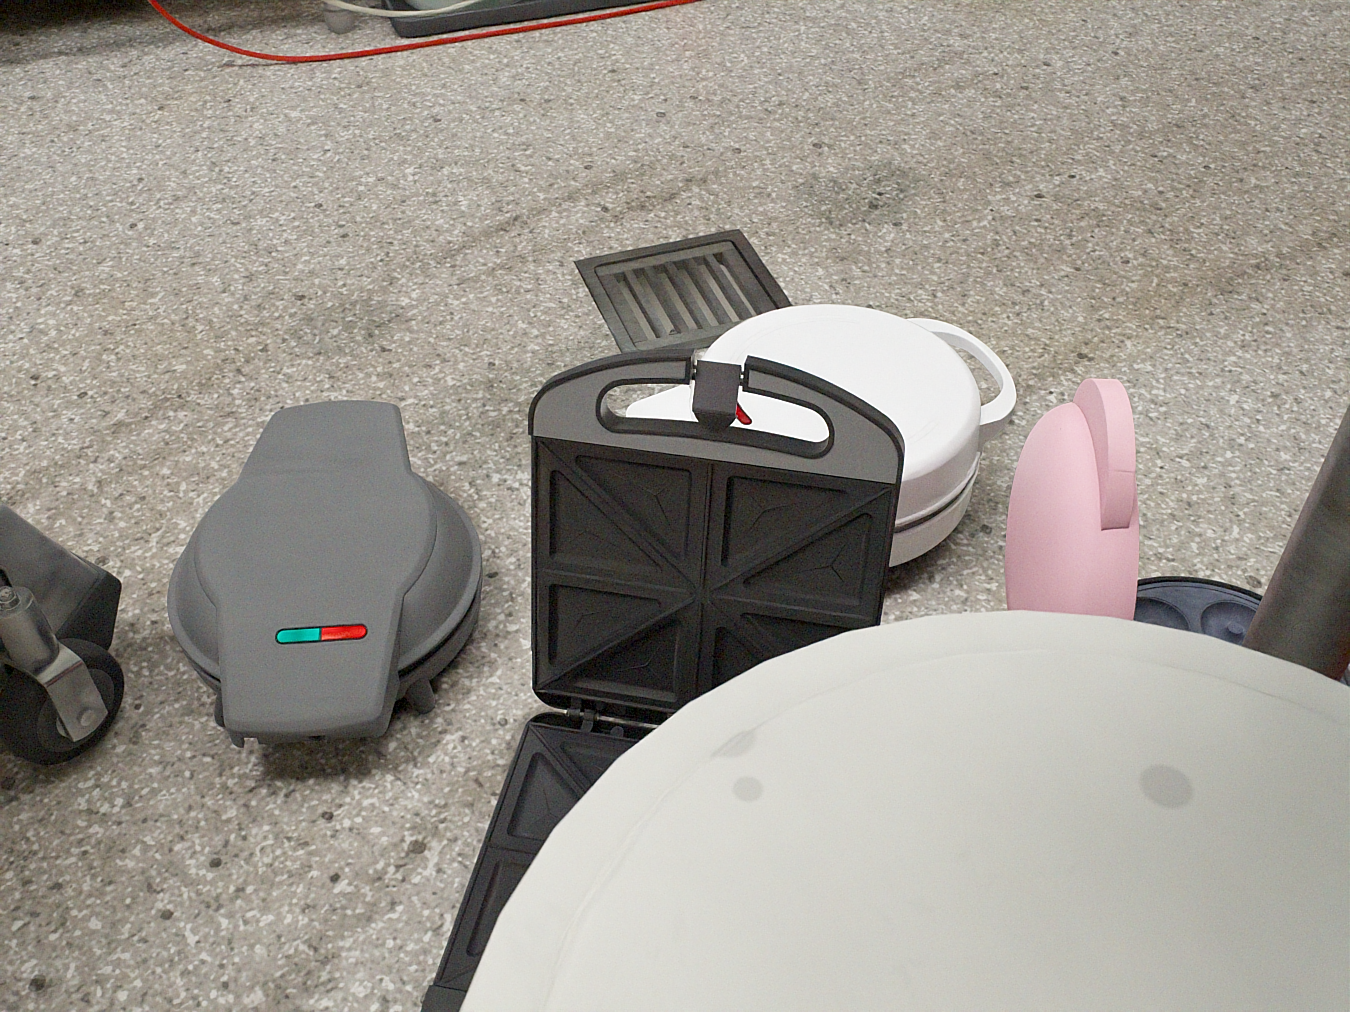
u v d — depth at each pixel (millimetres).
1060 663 384
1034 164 1322
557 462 728
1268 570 929
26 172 1320
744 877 335
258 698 781
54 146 1356
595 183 1301
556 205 1272
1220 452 1016
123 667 872
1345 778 355
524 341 1120
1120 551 656
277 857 771
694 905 330
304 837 781
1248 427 1037
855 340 946
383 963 724
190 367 1097
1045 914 327
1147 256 1206
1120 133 1365
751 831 345
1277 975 316
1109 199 1275
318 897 753
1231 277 1181
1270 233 1231
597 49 1507
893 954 320
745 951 321
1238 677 390
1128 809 349
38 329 1136
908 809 349
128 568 936
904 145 1350
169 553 946
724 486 715
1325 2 1583
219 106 1415
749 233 1236
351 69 1475
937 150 1342
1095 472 670
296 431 911
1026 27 1541
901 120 1387
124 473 1006
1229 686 377
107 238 1235
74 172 1320
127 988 715
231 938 735
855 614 735
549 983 320
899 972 317
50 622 816
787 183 1299
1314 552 517
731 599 745
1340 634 534
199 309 1155
